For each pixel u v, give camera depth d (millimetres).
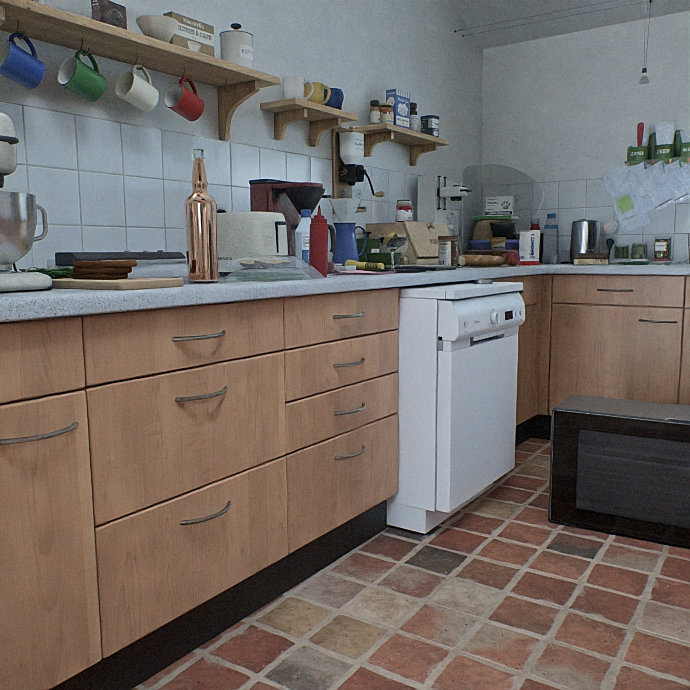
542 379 3506
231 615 1812
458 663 1648
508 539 2355
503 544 2315
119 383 1411
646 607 1899
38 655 1303
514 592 1989
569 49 3807
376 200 3237
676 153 3559
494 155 4120
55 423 1297
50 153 1882
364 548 2291
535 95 3941
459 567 2152
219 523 1679
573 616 1856
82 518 1360
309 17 2755
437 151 3715
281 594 1981
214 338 1620
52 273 1601
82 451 1349
